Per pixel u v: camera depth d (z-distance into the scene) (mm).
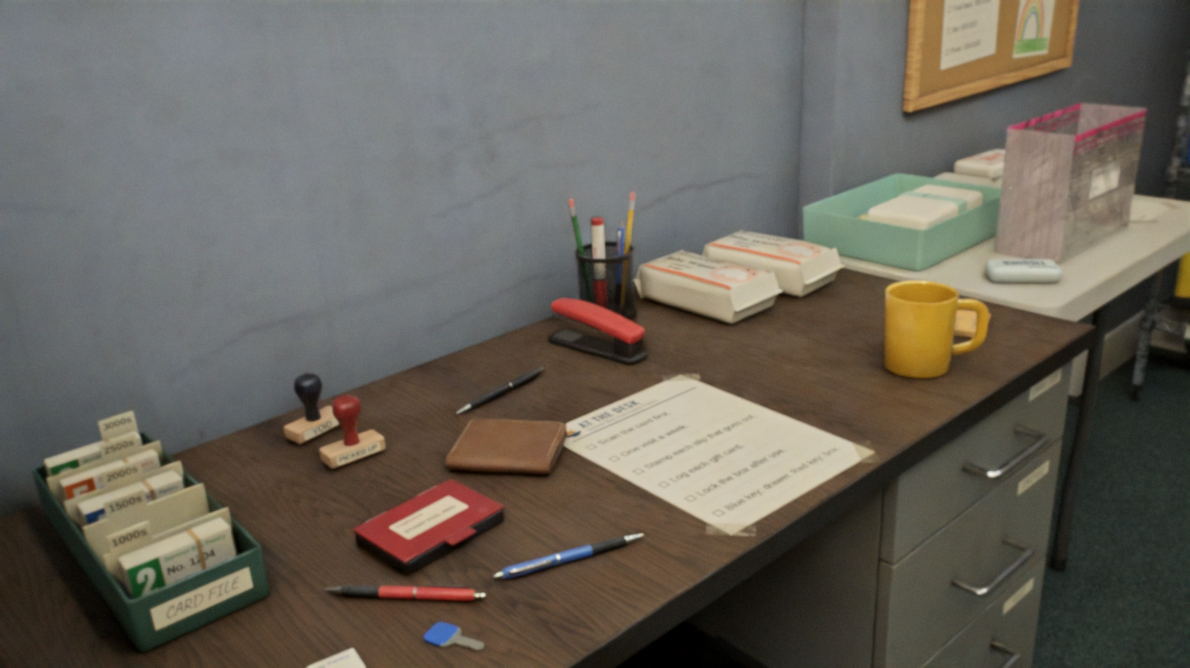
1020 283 1504
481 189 1346
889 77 1802
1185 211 1795
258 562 850
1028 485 1347
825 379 1208
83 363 1057
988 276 1540
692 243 1661
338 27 1154
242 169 1120
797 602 1267
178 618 815
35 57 959
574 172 1449
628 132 1501
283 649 801
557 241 1460
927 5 1804
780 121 1737
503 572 867
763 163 1734
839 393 1171
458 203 1326
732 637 1383
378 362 1304
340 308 1246
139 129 1037
